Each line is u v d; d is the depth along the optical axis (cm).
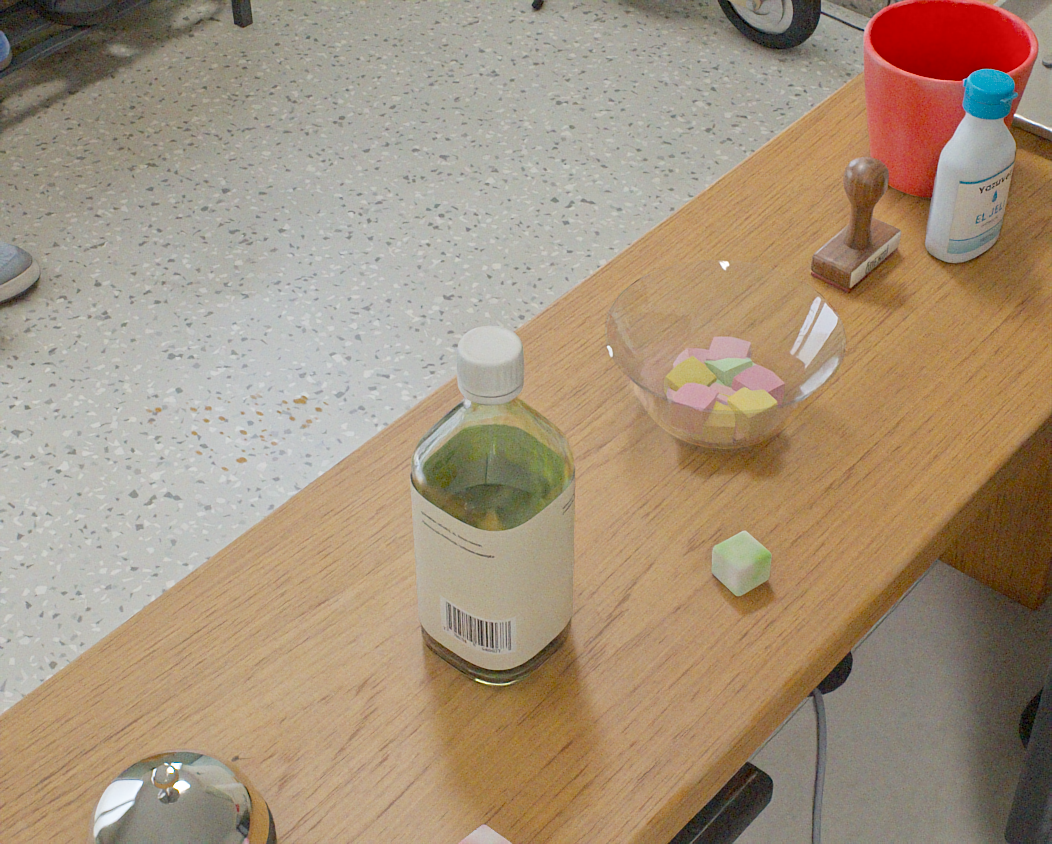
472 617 87.9
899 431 104.8
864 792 117.1
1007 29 120.1
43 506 242.8
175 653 92.9
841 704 122.3
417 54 325.0
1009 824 101.6
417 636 93.7
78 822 85.4
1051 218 119.7
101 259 281.9
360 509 100.4
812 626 94.1
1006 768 118.5
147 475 247.1
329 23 332.9
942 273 115.5
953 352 109.9
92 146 304.3
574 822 85.4
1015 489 123.4
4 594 231.4
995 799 116.7
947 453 103.5
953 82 113.7
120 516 241.4
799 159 124.7
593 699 90.7
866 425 105.2
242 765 87.8
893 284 114.7
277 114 311.1
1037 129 125.4
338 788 86.8
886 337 110.9
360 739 88.9
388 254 282.6
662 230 118.9
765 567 95.4
